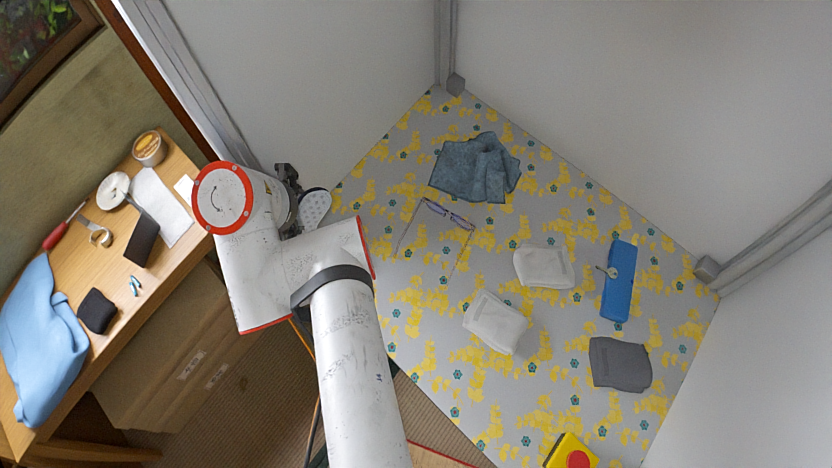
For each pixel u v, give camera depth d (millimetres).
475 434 756
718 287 827
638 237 895
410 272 890
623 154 840
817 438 339
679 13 572
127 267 1074
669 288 845
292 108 732
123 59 1073
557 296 852
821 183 550
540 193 951
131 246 1016
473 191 947
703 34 564
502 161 959
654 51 643
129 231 1119
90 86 1032
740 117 600
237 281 474
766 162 610
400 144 1026
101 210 1154
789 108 528
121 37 1035
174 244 1095
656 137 751
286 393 1618
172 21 475
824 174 538
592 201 936
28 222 1052
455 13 917
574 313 836
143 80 1157
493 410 771
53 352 925
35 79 915
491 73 973
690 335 803
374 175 994
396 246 916
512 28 836
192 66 491
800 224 584
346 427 355
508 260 890
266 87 658
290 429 1563
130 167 1211
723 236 773
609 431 743
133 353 1300
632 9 624
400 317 851
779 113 545
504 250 899
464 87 1075
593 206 931
